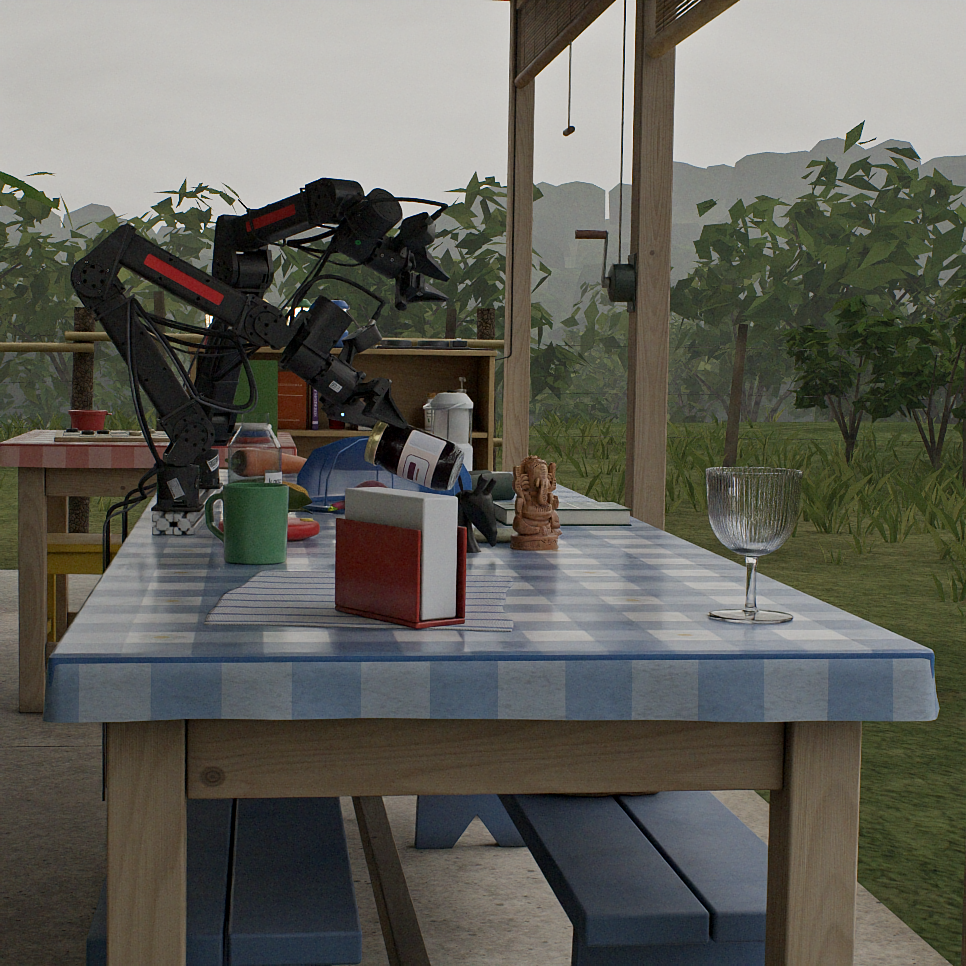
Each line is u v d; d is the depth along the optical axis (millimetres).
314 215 2768
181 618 1768
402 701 1590
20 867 3501
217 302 2582
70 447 4862
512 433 6952
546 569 2216
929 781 4464
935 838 3935
